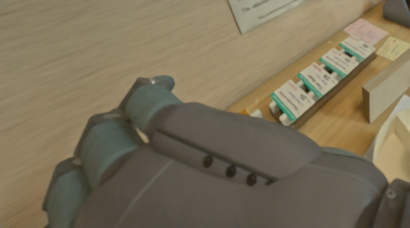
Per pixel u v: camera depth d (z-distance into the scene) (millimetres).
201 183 73
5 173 308
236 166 75
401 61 469
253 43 530
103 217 68
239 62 518
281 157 77
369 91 412
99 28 332
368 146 427
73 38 316
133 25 360
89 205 70
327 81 518
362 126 462
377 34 716
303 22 627
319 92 493
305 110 459
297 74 544
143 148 81
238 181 74
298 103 473
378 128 456
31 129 313
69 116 337
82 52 327
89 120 101
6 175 309
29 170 324
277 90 507
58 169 97
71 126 342
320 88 502
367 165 83
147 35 377
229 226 66
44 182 339
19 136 307
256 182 73
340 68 549
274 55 587
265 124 87
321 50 675
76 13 311
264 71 579
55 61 310
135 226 66
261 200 69
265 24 539
